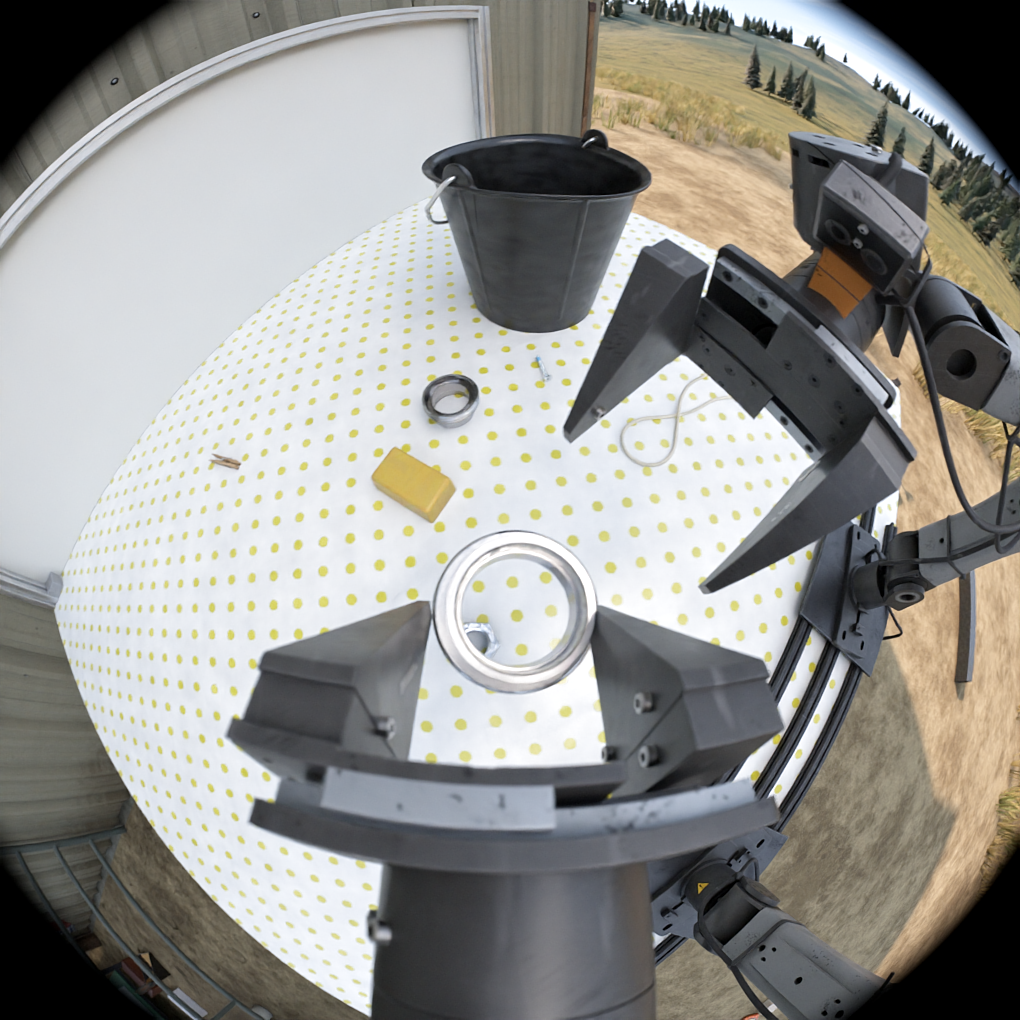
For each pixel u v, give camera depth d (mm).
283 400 547
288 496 487
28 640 386
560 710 388
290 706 66
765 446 496
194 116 218
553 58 661
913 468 1323
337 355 574
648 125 3361
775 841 277
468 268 490
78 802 513
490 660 160
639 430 506
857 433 105
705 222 2054
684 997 505
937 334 91
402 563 451
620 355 151
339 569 450
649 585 433
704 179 2468
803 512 115
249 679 400
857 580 366
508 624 424
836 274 100
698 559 442
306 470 500
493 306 537
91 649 397
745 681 72
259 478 499
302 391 551
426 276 640
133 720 361
